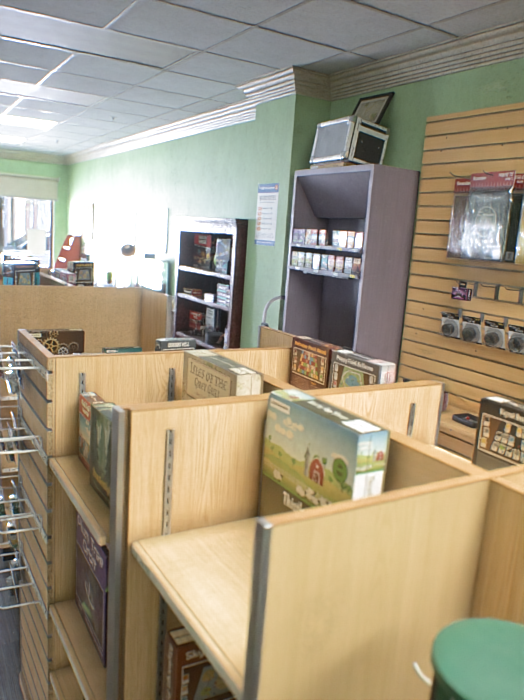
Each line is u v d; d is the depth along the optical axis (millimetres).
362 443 1040
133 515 1206
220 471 1291
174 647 1150
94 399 1536
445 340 3351
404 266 3561
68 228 10360
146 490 1210
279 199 4228
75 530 1688
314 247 3766
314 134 4149
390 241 3471
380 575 862
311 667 827
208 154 5776
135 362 1684
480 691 641
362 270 3422
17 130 7503
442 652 702
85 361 1612
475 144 3130
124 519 1219
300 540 772
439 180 3346
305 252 4086
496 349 3067
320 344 1806
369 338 3530
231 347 4793
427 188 3423
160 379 1732
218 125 5536
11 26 3422
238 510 1334
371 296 3477
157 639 1291
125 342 3525
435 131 3357
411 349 3574
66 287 3295
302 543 774
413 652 936
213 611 1006
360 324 3475
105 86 4785
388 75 3604
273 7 2871
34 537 1811
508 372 3011
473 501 938
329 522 791
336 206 3803
